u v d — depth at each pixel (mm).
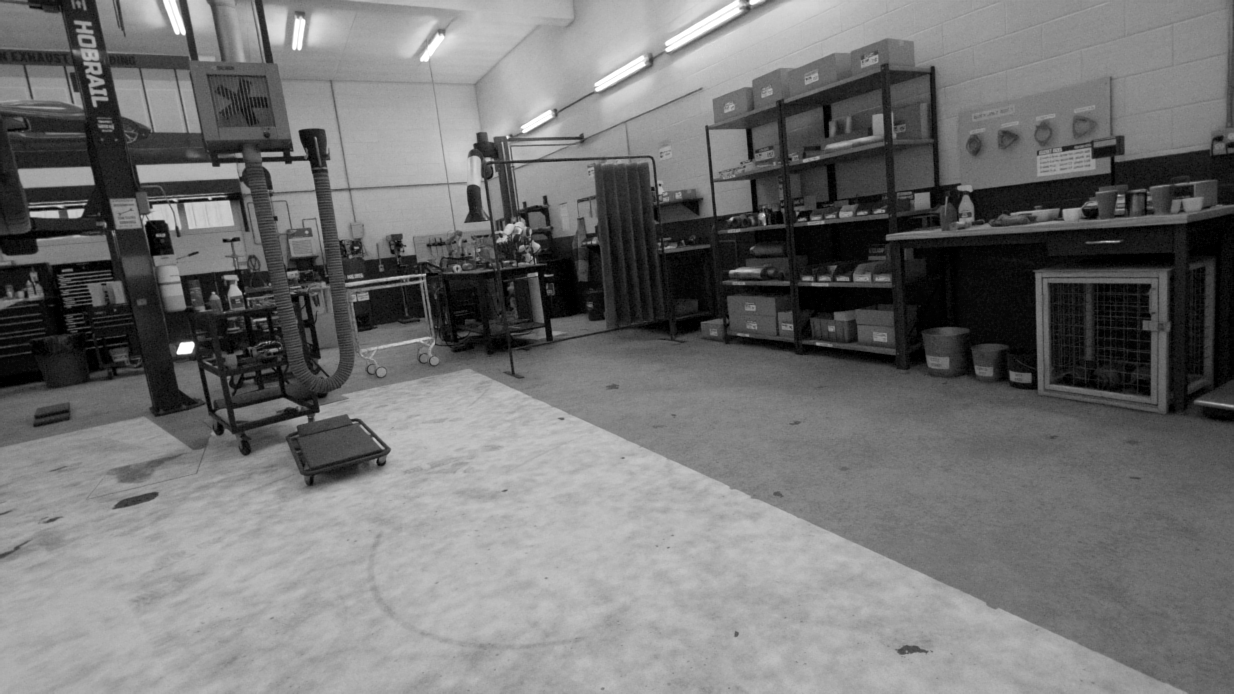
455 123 11713
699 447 3102
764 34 5356
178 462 3864
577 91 8410
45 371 7741
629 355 5698
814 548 2041
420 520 2608
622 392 4372
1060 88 3499
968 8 3873
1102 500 2141
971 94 3945
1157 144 3187
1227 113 2925
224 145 3574
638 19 6916
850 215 4305
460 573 2137
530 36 9390
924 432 2962
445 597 1997
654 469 2880
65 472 3936
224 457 3871
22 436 5154
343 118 10751
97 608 2177
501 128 11059
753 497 2470
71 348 7813
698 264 6724
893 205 3994
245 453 3837
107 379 8045
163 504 3151
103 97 5119
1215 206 2999
